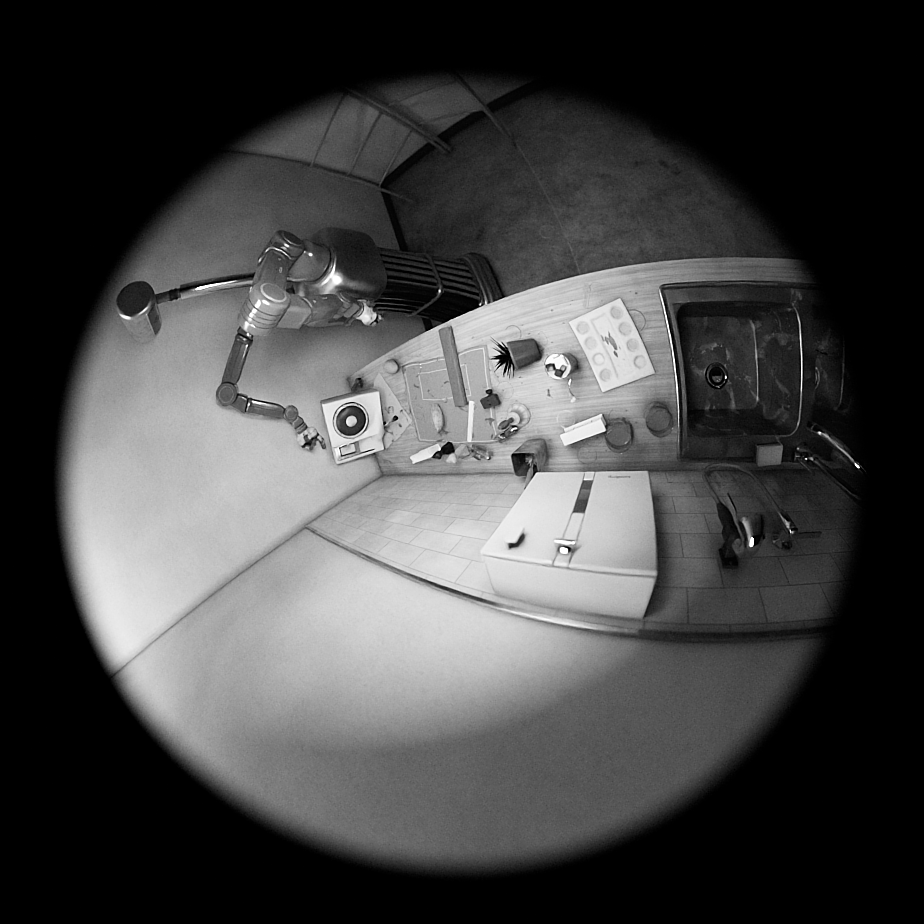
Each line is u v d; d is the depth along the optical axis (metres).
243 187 0.410
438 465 1.149
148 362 0.397
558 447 0.793
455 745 0.198
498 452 0.937
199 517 0.642
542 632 0.342
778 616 0.129
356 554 0.716
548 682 0.258
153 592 0.406
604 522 0.367
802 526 0.189
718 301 0.307
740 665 0.127
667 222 0.589
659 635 0.239
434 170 0.986
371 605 0.502
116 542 0.303
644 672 0.209
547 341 0.650
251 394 0.832
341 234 0.549
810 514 0.187
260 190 0.499
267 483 0.915
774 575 0.180
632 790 0.076
